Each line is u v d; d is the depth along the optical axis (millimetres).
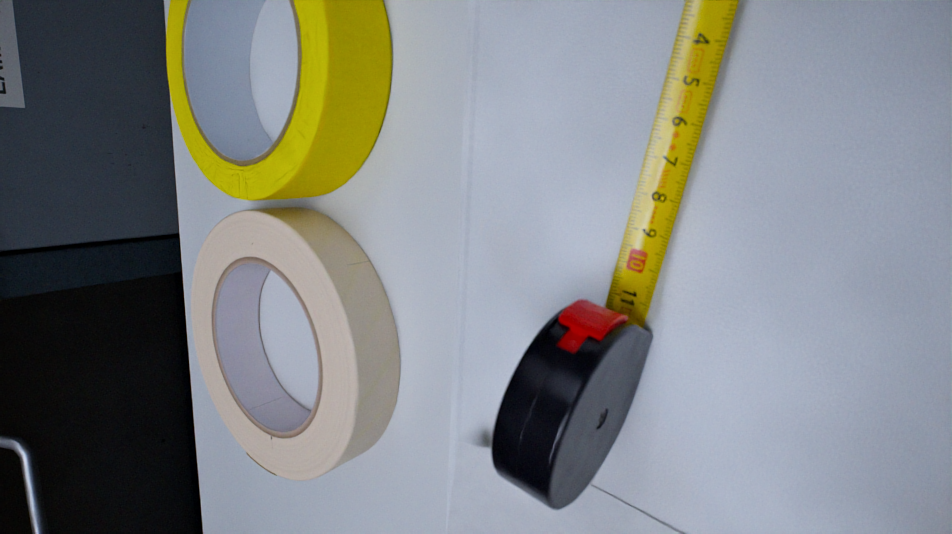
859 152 128
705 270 153
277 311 279
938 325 125
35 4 486
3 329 1051
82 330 1162
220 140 239
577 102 167
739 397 153
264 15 249
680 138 146
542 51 171
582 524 189
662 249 153
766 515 154
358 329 215
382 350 224
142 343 1267
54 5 497
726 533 161
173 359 1332
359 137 212
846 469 140
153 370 1298
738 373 152
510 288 191
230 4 238
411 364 230
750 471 154
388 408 235
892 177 126
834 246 134
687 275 156
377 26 202
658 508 172
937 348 126
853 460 139
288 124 203
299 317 269
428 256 215
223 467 339
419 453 235
